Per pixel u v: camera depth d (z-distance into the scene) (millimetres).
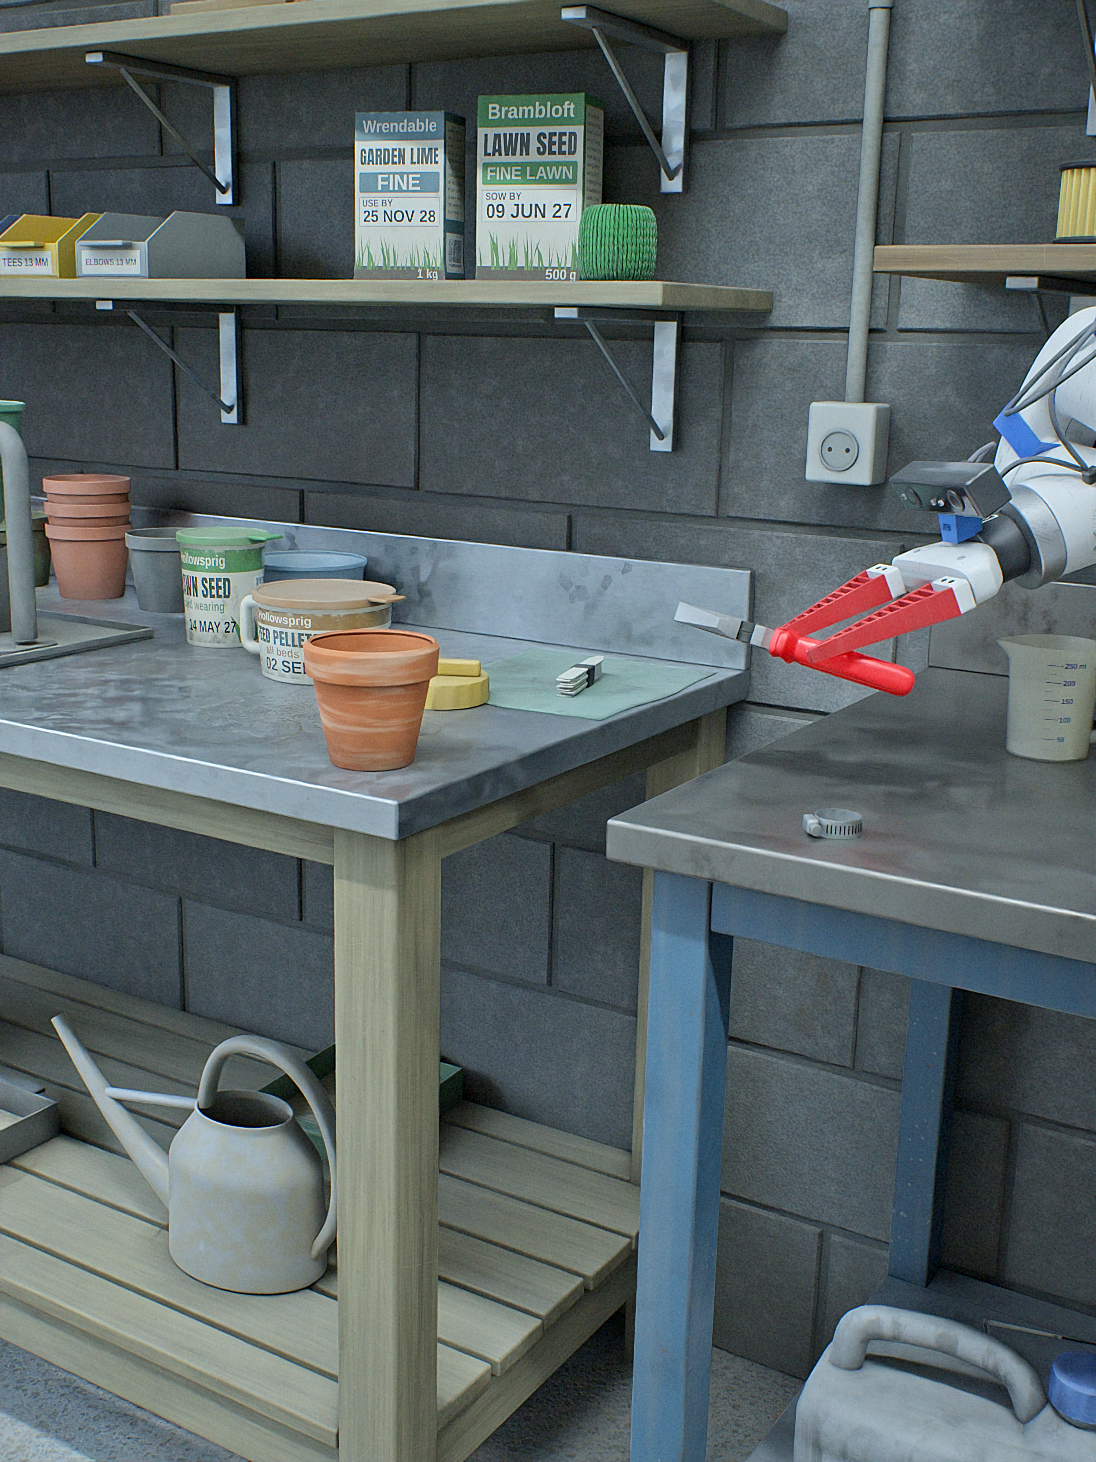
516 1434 1828
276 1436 1518
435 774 1329
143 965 2410
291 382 2054
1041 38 1508
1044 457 1189
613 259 1542
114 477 2168
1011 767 1275
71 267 1930
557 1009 2021
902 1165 1729
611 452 1830
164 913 2364
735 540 1770
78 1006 2354
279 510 2104
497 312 1875
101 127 2140
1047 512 1177
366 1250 1394
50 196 2219
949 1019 1670
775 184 1670
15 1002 2363
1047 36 1505
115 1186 1867
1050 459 1187
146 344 2170
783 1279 1920
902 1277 1755
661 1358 1210
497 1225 1804
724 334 1737
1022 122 1536
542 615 1891
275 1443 1521
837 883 1031
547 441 1871
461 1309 1648
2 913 2562
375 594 1673
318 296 1694
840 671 1158
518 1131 2017
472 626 1947
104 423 2239
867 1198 1839
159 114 1924
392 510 2007
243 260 1979
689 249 1733
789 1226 1902
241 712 1526
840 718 1425
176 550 2009
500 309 1872
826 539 1714
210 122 2043
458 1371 1550
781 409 1713
